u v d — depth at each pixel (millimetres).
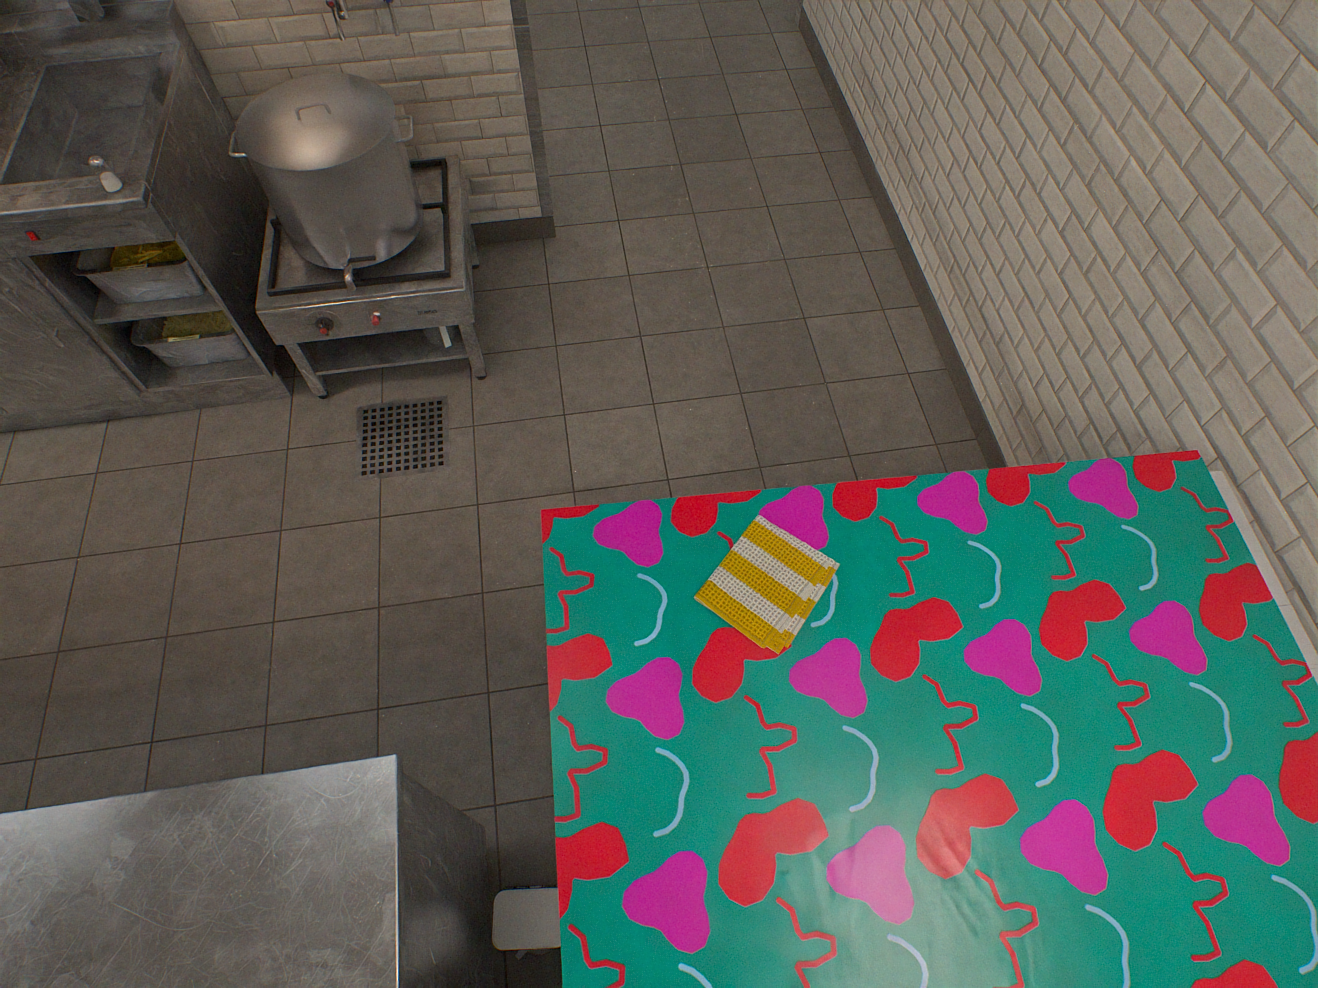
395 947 1091
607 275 2954
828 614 1368
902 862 1174
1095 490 1504
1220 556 1440
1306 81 1315
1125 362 1866
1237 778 1244
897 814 1208
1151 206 1713
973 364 2594
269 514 2428
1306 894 1161
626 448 2578
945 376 2757
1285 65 1350
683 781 1226
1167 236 1679
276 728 2110
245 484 2478
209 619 2256
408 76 2412
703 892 1149
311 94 2082
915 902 1148
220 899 1114
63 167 2072
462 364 2732
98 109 2192
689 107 3467
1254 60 1409
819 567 1400
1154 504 1492
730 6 3876
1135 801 1224
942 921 1136
